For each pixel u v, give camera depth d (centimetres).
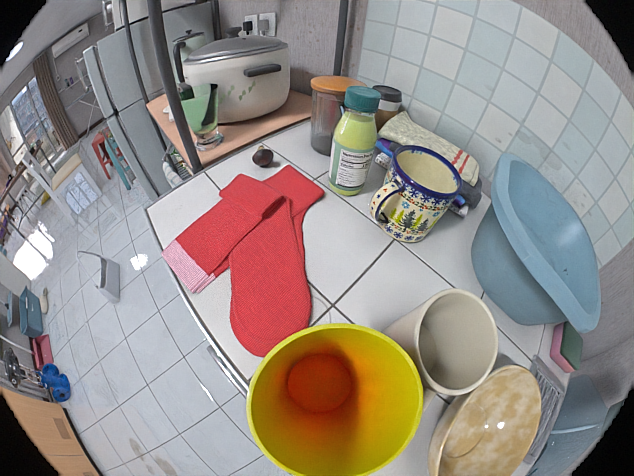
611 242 12.4
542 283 12.1
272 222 26.8
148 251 111.5
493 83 22.8
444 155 29.6
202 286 22.1
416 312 13.5
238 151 36.9
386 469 11.5
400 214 23.9
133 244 113.1
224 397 72.6
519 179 24.4
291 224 27.1
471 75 25.0
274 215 27.5
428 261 25.7
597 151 11.2
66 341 63.2
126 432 46.3
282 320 20.3
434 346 18.9
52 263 91.3
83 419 36.4
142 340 80.9
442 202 20.3
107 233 115.9
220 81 32.3
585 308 10.7
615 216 10.6
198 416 64.7
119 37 32.1
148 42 43.3
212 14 56.4
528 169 22.7
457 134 34.6
